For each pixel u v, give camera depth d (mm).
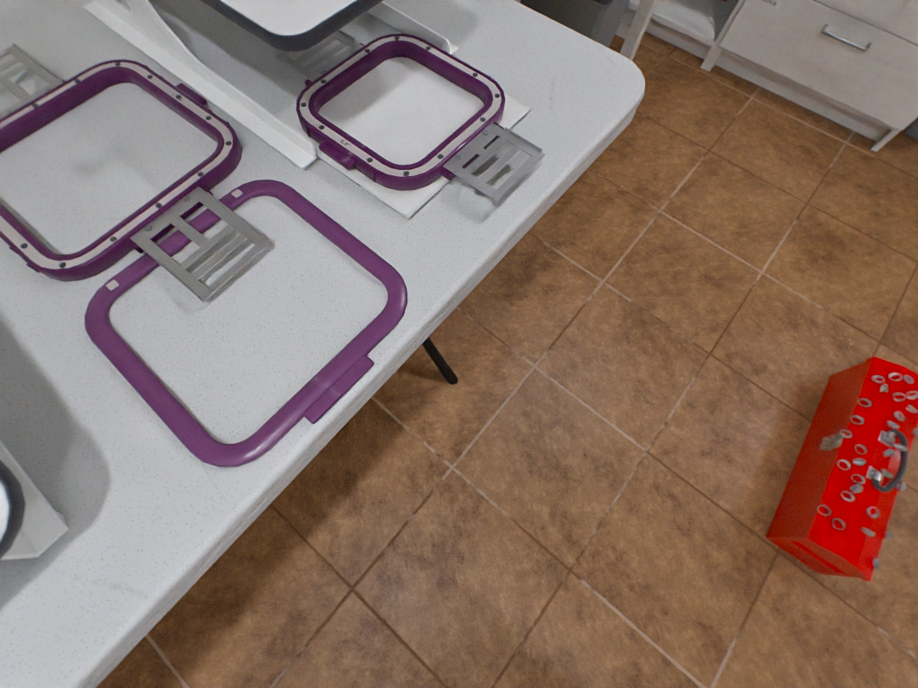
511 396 1123
